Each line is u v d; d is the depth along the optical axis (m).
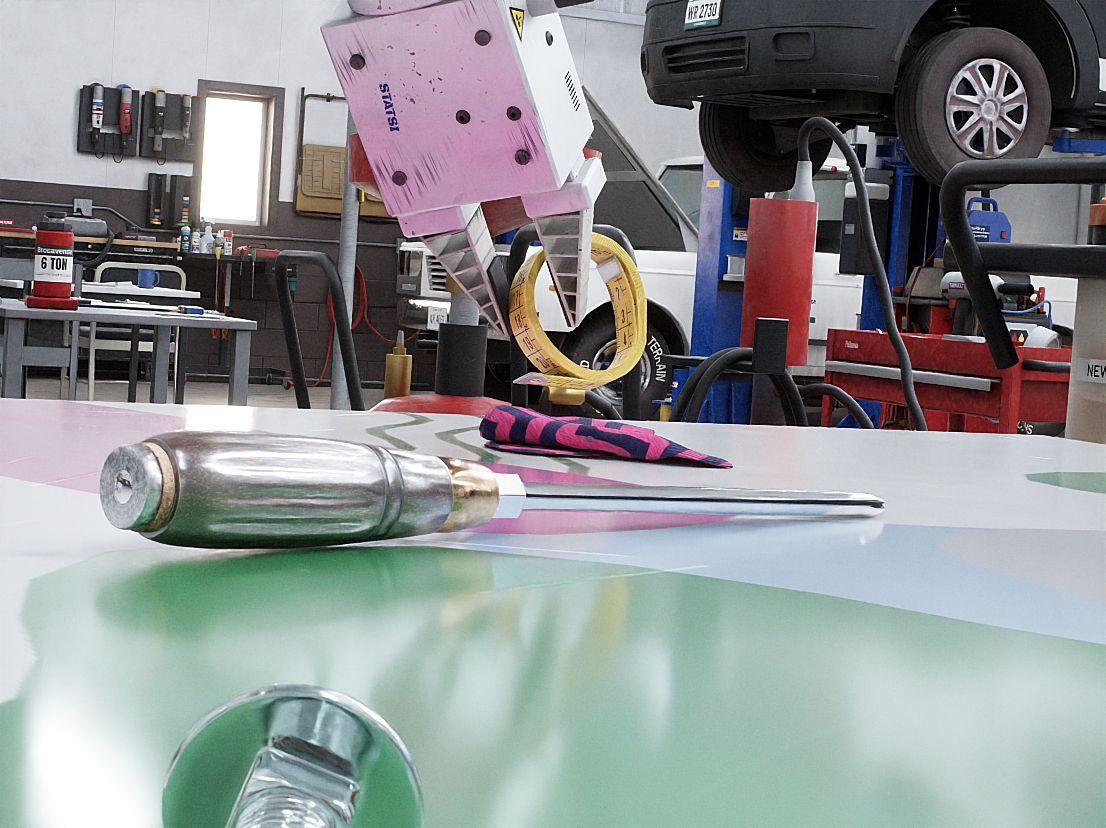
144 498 0.553
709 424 1.247
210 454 0.564
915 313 10.468
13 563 0.537
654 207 14.019
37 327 14.702
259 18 15.743
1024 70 9.585
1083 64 9.668
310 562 0.574
